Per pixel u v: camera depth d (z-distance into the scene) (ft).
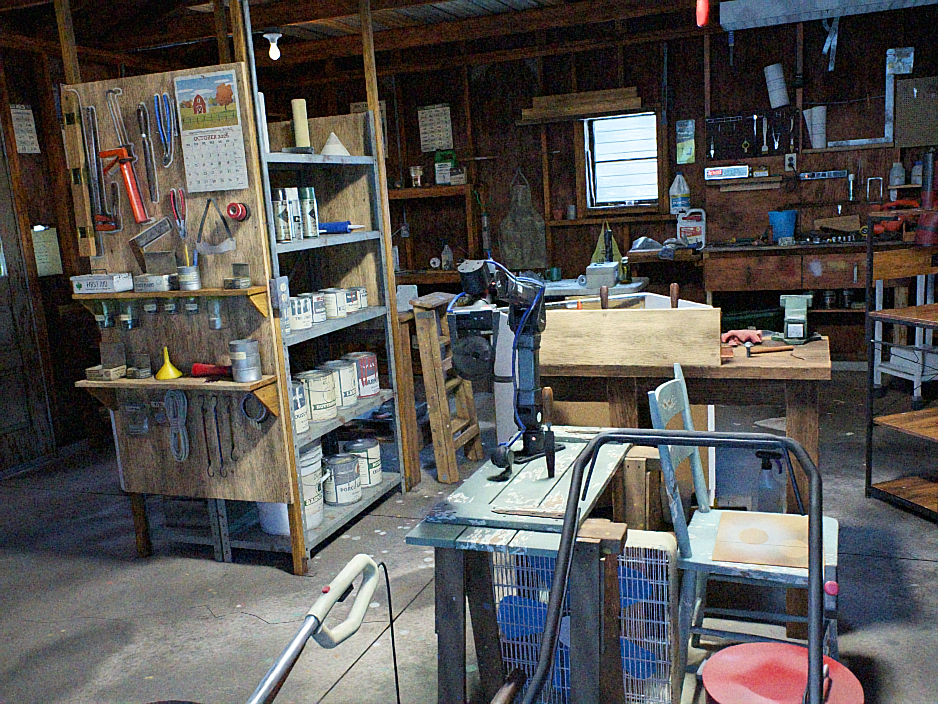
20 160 16.696
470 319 6.513
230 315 10.458
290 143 13.441
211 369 10.473
